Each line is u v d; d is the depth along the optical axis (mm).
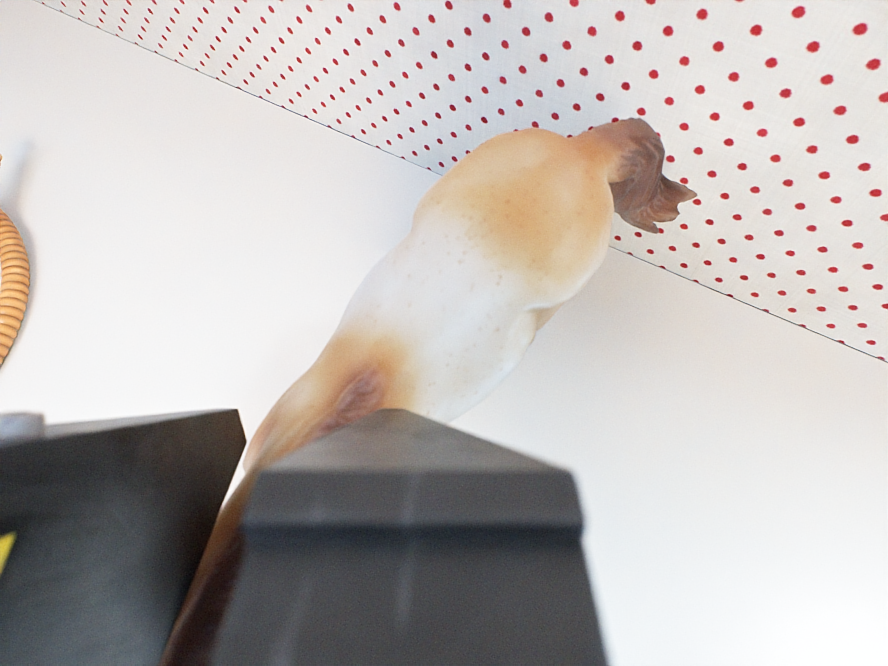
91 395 349
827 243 292
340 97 399
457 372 154
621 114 293
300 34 369
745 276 339
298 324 364
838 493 306
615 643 281
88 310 375
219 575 112
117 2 448
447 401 157
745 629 281
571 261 149
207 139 435
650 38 254
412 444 63
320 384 144
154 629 97
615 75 277
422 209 155
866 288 302
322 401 140
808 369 336
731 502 306
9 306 363
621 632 283
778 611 284
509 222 146
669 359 342
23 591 67
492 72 314
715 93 259
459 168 157
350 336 153
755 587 289
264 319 366
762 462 314
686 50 250
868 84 225
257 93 449
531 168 153
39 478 70
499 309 149
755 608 285
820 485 308
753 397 330
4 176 427
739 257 329
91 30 493
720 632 281
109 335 366
